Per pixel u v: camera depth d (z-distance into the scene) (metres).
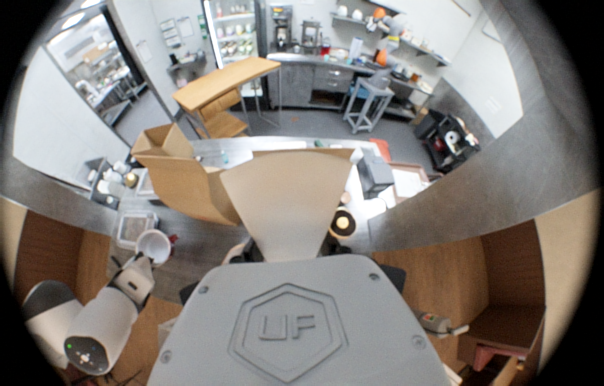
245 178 0.122
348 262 0.071
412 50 1.568
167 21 0.978
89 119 0.592
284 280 0.062
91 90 1.123
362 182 0.820
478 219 0.144
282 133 2.120
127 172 0.726
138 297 0.150
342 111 2.493
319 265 0.071
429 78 1.953
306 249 0.121
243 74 1.124
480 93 1.161
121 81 1.929
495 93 0.903
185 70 1.816
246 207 0.124
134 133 2.006
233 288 0.056
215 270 0.069
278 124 2.200
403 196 0.909
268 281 0.061
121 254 0.364
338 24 1.427
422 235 0.271
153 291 0.339
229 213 0.406
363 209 0.549
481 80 1.059
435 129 1.981
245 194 0.123
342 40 1.652
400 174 0.988
